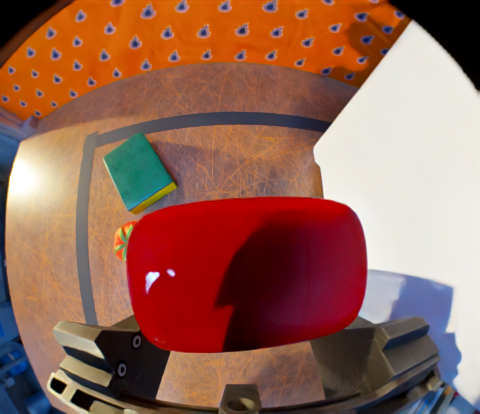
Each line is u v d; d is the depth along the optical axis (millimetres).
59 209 248
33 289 256
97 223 251
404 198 94
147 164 216
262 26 136
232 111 242
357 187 156
